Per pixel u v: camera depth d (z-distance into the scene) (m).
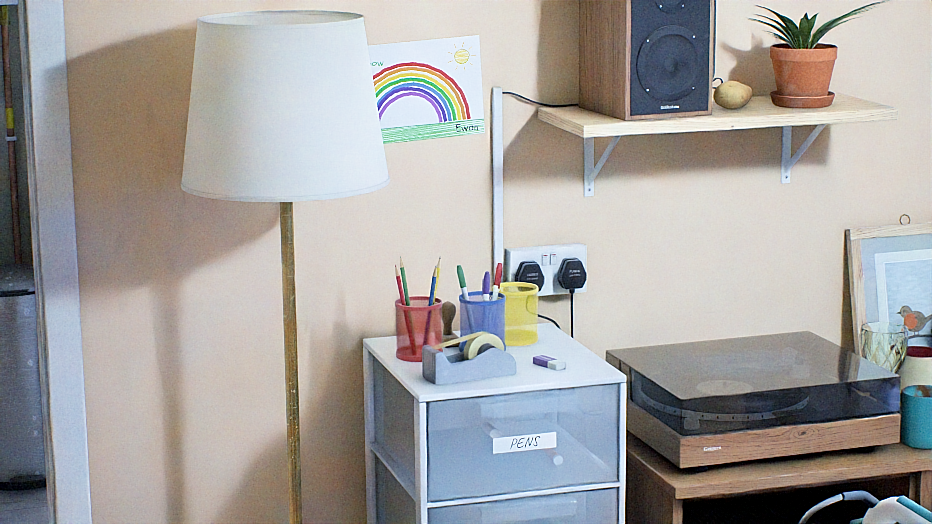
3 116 5.625
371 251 3.415
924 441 3.341
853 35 3.610
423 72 3.375
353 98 3.008
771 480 3.214
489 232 3.474
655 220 3.567
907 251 3.710
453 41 3.380
